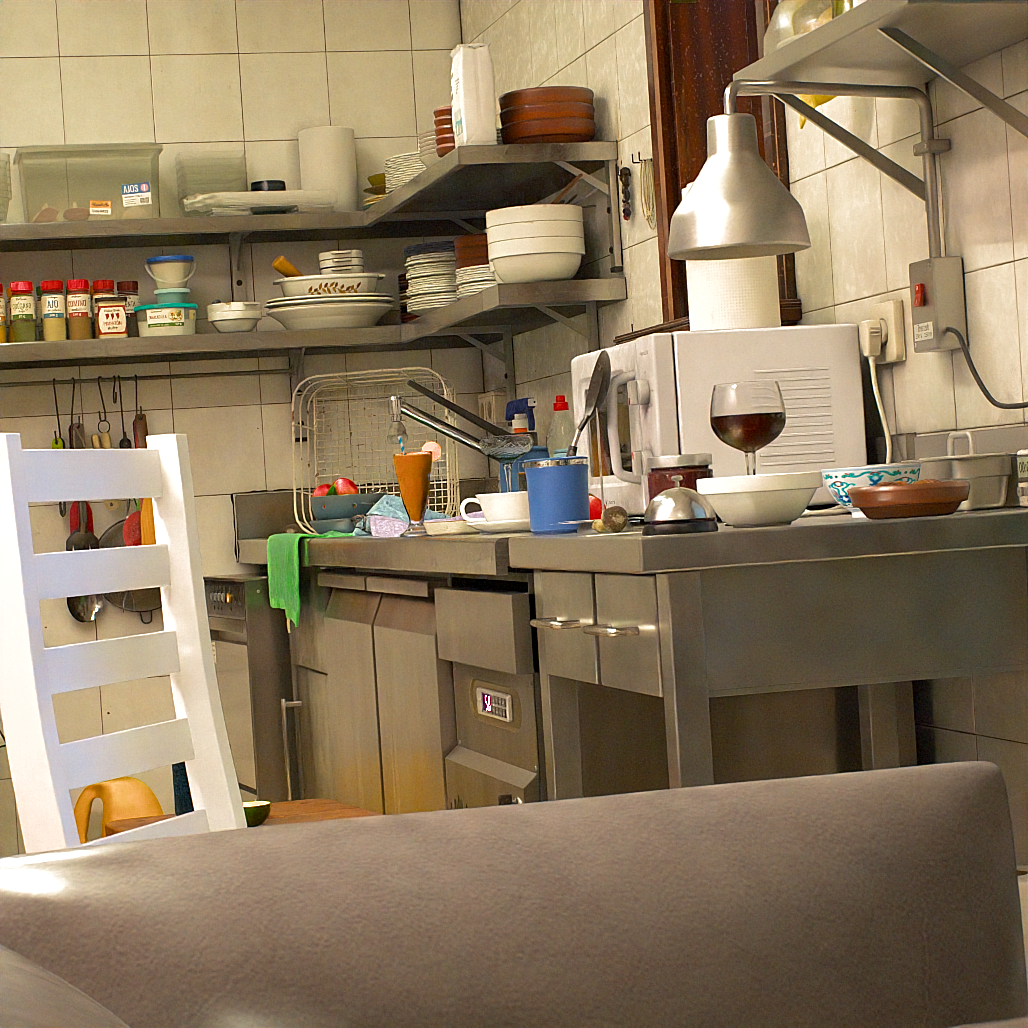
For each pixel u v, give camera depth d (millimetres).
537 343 5405
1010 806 3236
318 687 4938
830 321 3739
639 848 1383
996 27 2957
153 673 2852
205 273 5751
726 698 3382
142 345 5435
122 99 5710
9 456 2570
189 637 2906
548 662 3215
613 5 4708
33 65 5663
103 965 1267
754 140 3112
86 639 5676
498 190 5360
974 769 1493
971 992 1429
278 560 5078
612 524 3063
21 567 2567
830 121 3315
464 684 3718
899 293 3481
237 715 5408
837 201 3683
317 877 1323
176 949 1274
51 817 2561
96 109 5696
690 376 3474
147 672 2840
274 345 5505
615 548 2786
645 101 4554
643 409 3524
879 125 3513
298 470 5798
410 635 3974
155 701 5712
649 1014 1307
